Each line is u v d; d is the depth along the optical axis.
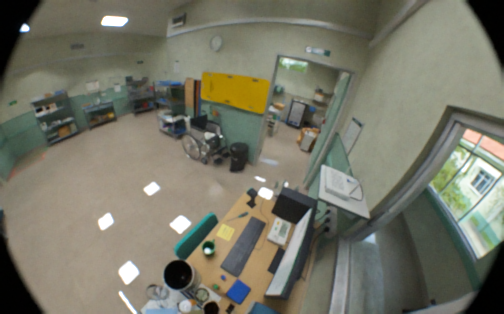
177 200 1.715
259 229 0.866
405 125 0.394
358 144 0.904
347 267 0.442
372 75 0.892
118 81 3.227
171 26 1.976
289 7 1.164
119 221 1.173
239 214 0.972
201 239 0.799
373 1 0.672
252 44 1.645
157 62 4.238
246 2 1.321
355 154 0.903
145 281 0.779
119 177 1.728
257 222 0.912
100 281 0.557
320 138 2.515
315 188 1.827
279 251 0.752
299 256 0.427
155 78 4.532
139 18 1.860
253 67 1.820
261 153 3.208
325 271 0.536
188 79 2.473
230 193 2.034
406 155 0.355
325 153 1.898
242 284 0.524
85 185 1.332
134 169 1.976
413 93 0.351
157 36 3.594
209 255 0.651
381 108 0.654
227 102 2.275
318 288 0.484
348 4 0.841
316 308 0.380
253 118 2.236
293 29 1.310
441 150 0.213
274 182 2.417
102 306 0.387
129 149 2.404
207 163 2.550
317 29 1.184
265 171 2.650
